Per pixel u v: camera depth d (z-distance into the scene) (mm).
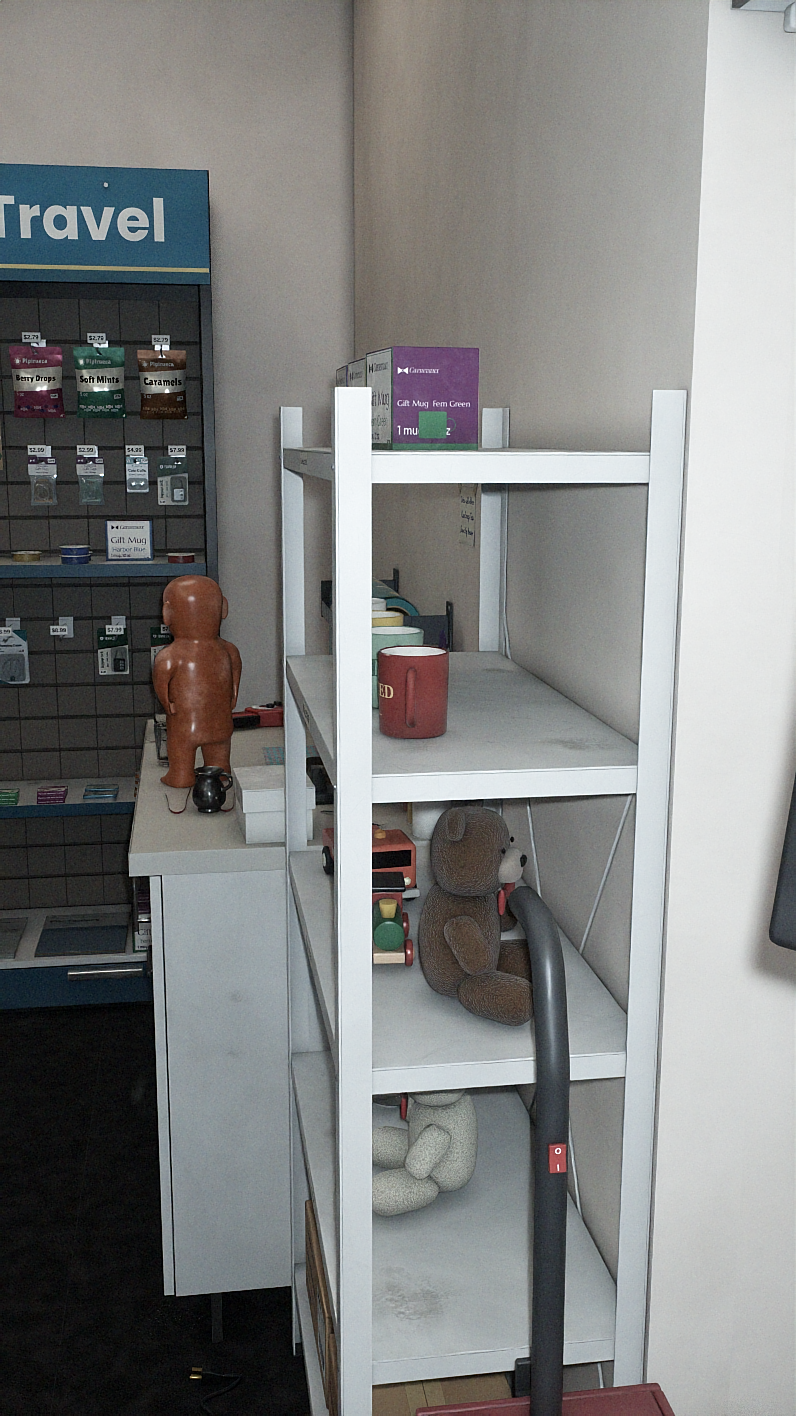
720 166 1267
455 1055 1439
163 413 3762
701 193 1269
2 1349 2317
